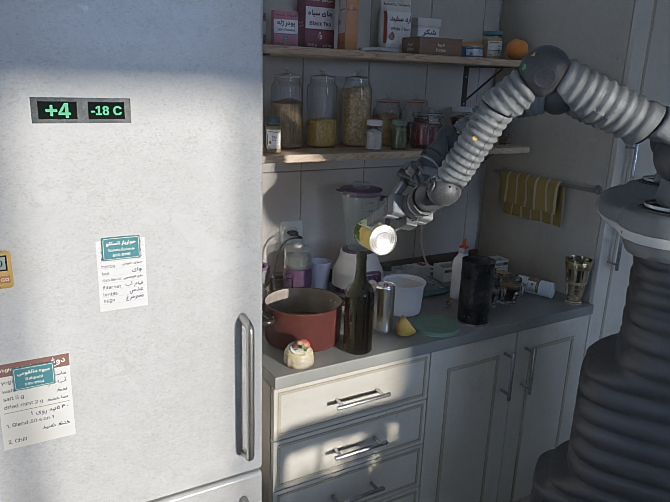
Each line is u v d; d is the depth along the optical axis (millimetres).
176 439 1328
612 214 1273
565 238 2178
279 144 1785
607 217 1296
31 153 1047
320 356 1636
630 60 1894
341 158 1854
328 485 1703
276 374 1529
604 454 1420
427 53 1942
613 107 1111
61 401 1180
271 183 2033
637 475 1383
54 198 1084
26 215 1068
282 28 1762
